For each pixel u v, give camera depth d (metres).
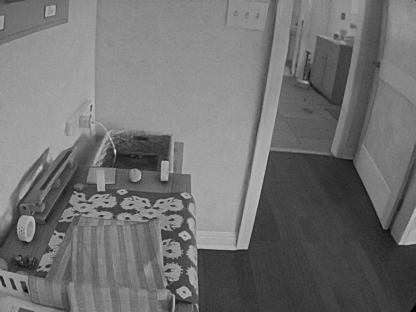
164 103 1.488
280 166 2.785
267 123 1.520
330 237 1.967
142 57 1.399
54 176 0.775
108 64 1.407
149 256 0.660
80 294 0.494
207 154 1.598
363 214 2.215
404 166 1.879
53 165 0.842
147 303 0.499
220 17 1.332
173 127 1.537
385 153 2.247
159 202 0.848
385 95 2.350
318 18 5.677
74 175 0.914
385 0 2.251
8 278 0.498
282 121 3.806
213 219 1.760
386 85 2.338
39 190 0.719
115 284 0.589
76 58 1.138
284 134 3.447
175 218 0.785
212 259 1.741
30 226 0.670
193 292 0.598
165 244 0.704
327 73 4.866
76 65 1.149
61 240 0.680
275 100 1.473
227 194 1.695
